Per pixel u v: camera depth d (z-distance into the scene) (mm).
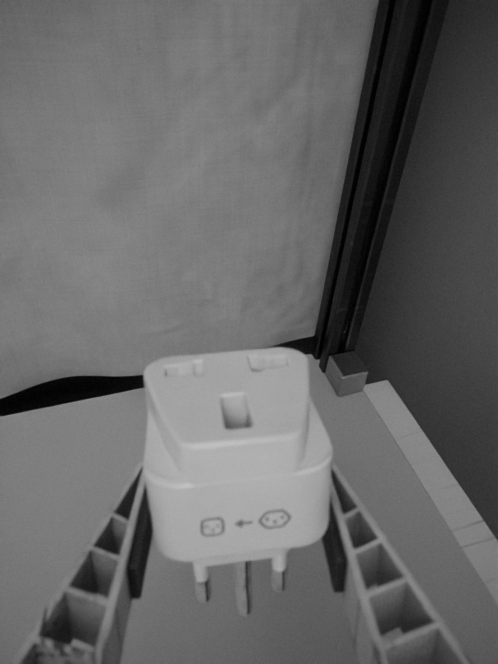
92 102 311
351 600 96
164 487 91
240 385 105
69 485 392
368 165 351
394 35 300
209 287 438
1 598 331
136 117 325
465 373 665
